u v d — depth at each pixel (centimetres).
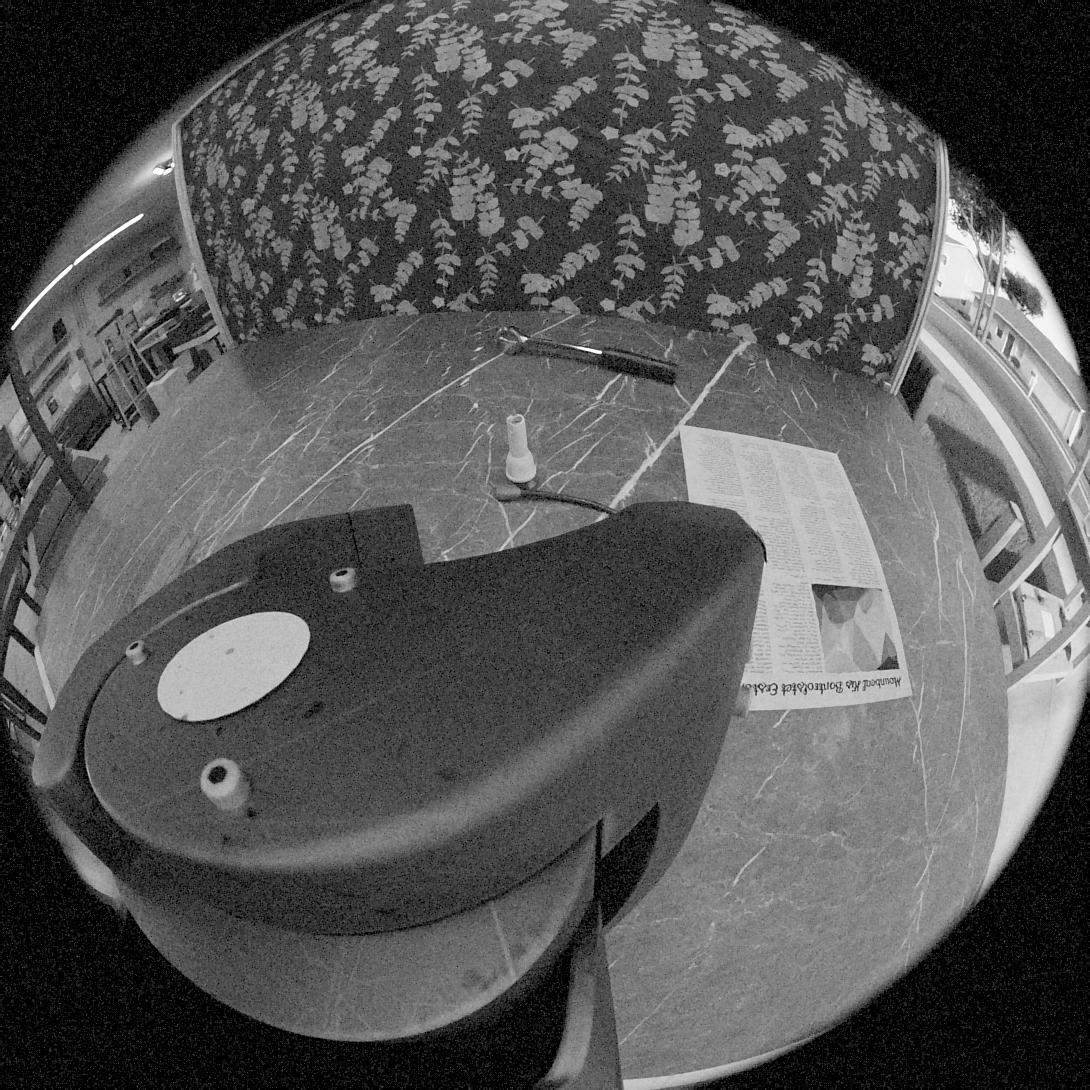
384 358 54.3
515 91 28.1
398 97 28.2
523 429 30.8
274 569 6.2
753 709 22.6
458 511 34.3
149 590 27.1
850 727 20.3
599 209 44.0
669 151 33.0
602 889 5.3
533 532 32.5
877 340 43.6
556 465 37.1
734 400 43.5
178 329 154.2
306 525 7.4
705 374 47.2
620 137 32.9
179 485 41.2
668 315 56.0
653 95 25.1
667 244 46.0
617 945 13.8
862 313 41.4
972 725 16.2
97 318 220.7
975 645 20.8
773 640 25.4
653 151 33.7
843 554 29.3
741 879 15.5
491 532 32.7
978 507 139.6
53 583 31.2
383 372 51.3
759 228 38.5
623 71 22.3
